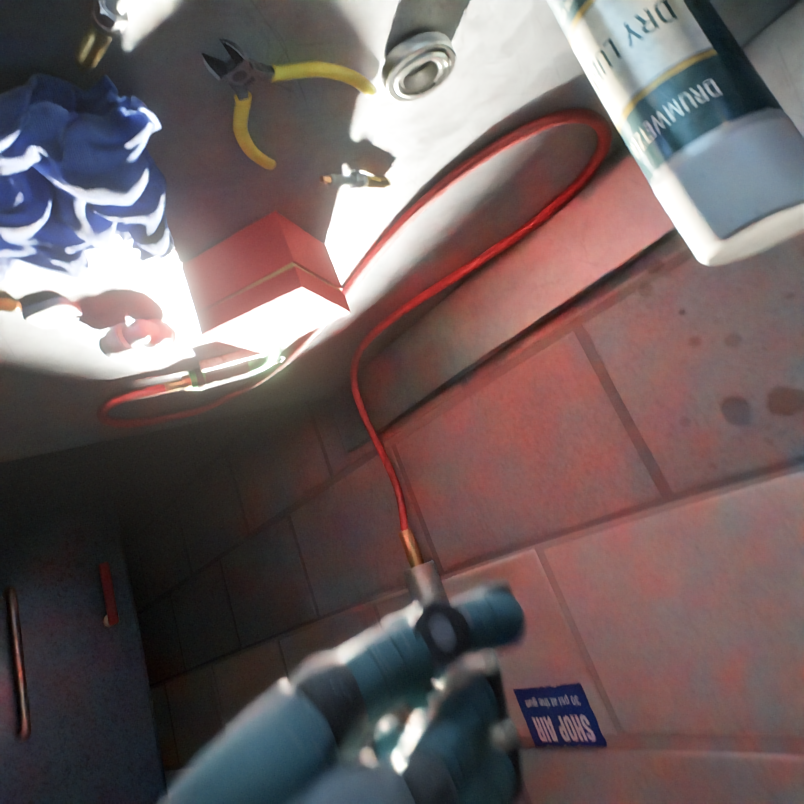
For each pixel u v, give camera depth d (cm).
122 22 35.3
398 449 108.8
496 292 85.8
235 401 103.1
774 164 36.0
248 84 43.2
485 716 19.8
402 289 85.4
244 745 16.9
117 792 171.8
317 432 128.5
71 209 43.6
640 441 75.0
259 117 47.1
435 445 101.5
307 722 17.4
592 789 85.7
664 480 73.4
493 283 86.1
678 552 73.0
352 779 16.8
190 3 37.4
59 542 188.3
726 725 71.7
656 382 72.8
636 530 76.5
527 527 88.8
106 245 48.2
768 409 64.8
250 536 155.7
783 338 63.3
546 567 87.2
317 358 98.3
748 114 37.0
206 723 184.1
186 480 184.4
